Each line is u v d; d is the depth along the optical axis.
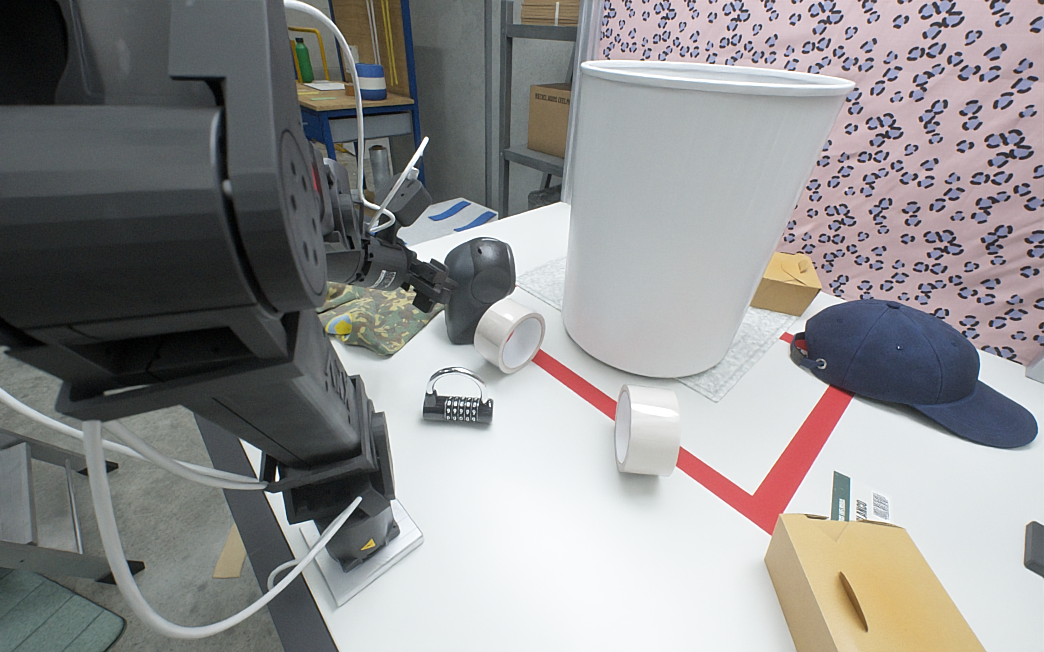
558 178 2.032
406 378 0.574
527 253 0.908
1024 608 0.369
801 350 0.664
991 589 0.381
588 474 0.462
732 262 0.471
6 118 0.090
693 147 0.401
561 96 1.377
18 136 0.088
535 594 0.362
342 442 0.262
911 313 0.555
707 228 0.443
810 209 0.787
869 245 0.742
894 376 0.539
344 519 0.304
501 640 0.334
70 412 0.122
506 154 1.551
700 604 0.361
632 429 0.413
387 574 0.370
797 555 0.334
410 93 2.195
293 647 0.327
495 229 1.008
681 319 0.515
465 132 2.418
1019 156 0.583
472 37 2.104
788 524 0.355
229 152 0.098
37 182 0.086
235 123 0.101
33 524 0.979
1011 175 0.594
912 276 0.714
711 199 0.425
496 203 2.449
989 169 0.607
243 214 0.098
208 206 0.094
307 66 2.485
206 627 0.194
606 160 0.461
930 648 0.287
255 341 0.125
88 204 0.088
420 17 2.336
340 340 0.626
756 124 0.382
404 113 2.238
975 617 0.361
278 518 0.407
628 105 0.416
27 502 1.013
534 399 0.552
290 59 0.140
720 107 0.377
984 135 0.599
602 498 0.439
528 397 0.554
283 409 0.191
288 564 0.351
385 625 0.339
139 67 0.126
